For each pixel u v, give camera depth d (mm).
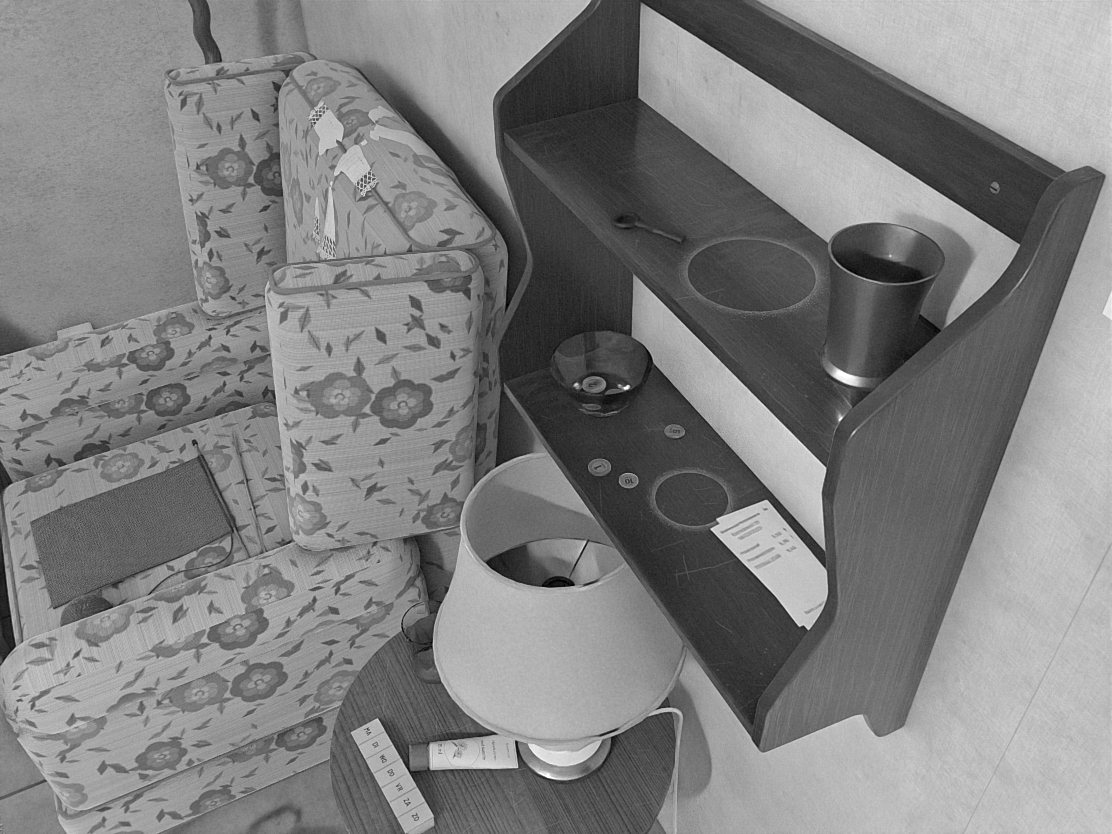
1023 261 580
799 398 666
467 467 1462
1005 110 605
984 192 625
